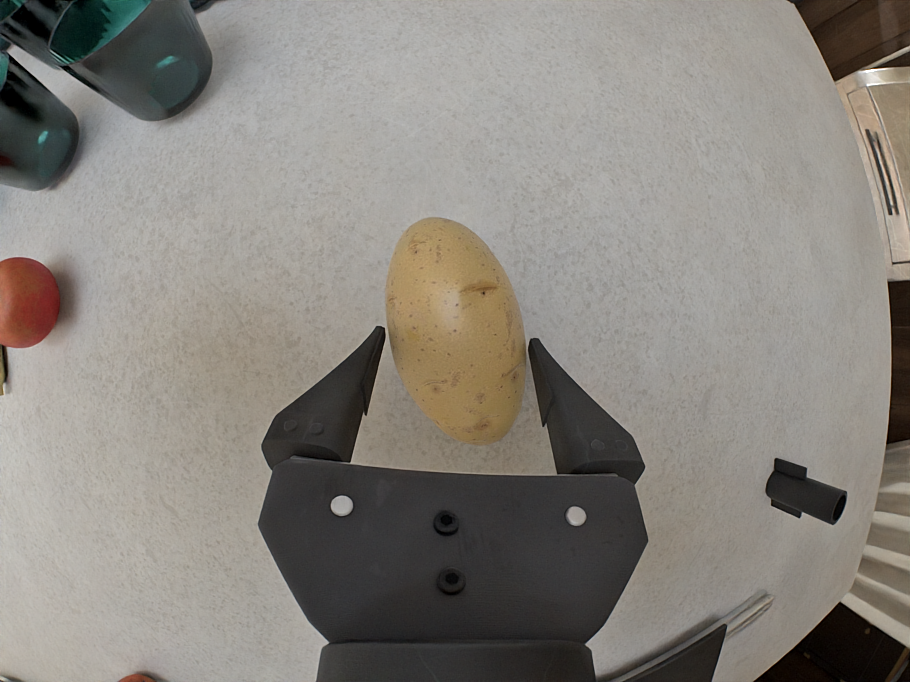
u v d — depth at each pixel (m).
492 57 0.204
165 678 0.178
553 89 0.211
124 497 0.175
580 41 0.213
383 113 0.195
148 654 0.176
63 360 0.165
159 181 0.174
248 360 0.189
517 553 0.078
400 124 0.197
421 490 0.091
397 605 0.066
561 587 0.071
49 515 0.161
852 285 0.279
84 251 0.165
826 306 0.267
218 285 0.184
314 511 0.082
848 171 0.280
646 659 0.248
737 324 0.242
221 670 0.187
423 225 0.153
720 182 0.236
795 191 0.255
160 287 0.178
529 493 0.093
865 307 0.287
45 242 0.157
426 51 0.197
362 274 0.198
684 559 0.245
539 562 0.076
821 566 0.301
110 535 0.173
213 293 0.184
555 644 0.050
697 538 0.246
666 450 0.234
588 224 0.217
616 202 0.220
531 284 0.213
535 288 0.213
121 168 0.167
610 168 0.219
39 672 0.142
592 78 0.215
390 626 0.061
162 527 0.181
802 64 0.266
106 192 0.166
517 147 0.209
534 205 0.211
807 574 0.293
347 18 0.187
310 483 0.089
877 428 0.309
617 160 0.220
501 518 0.086
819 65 0.275
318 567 0.070
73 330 0.166
